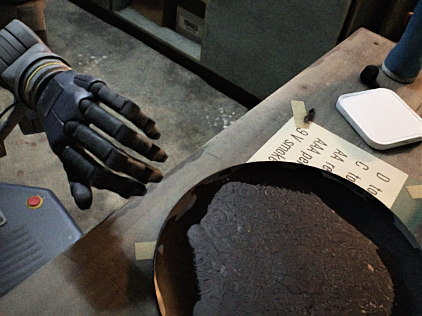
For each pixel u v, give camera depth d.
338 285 0.428
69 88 0.391
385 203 0.514
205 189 0.495
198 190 0.492
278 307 0.405
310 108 0.626
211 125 1.917
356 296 0.421
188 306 0.395
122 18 2.290
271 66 1.764
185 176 0.508
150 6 2.226
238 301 0.404
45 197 1.244
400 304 0.420
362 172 0.546
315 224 0.478
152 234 0.447
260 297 0.410
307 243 0.459
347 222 0.485
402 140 0.581
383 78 0.707
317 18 1.512
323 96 0.651
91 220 1.499
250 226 0.467
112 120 0.359
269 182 0.514
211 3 1.799
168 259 0.427
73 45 2.232
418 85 0.706
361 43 0.781
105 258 0.422
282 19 1.611
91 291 0.396
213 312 0.394
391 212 0.497
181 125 1.894
